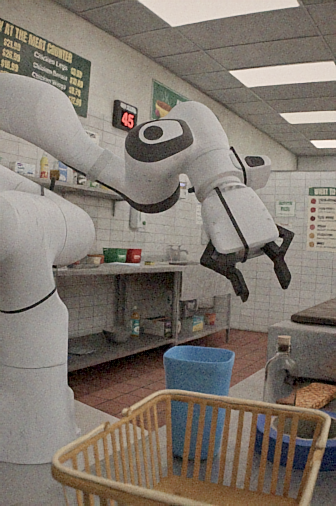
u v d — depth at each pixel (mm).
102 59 4303
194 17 3950
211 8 3762
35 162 3688
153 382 3814
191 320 5080
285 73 5180
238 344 5501
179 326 4866
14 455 653
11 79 816
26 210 618
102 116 4367
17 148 3515
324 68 4909
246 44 4472
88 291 4350
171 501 216
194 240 6085
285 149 9193
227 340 5587
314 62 4771
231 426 535
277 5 3617
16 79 816
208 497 363
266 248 730
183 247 5847
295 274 6120
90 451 720
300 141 8591
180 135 763
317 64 4817
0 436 656
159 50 4772
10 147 3454
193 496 365
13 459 652
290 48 4488
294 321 791
